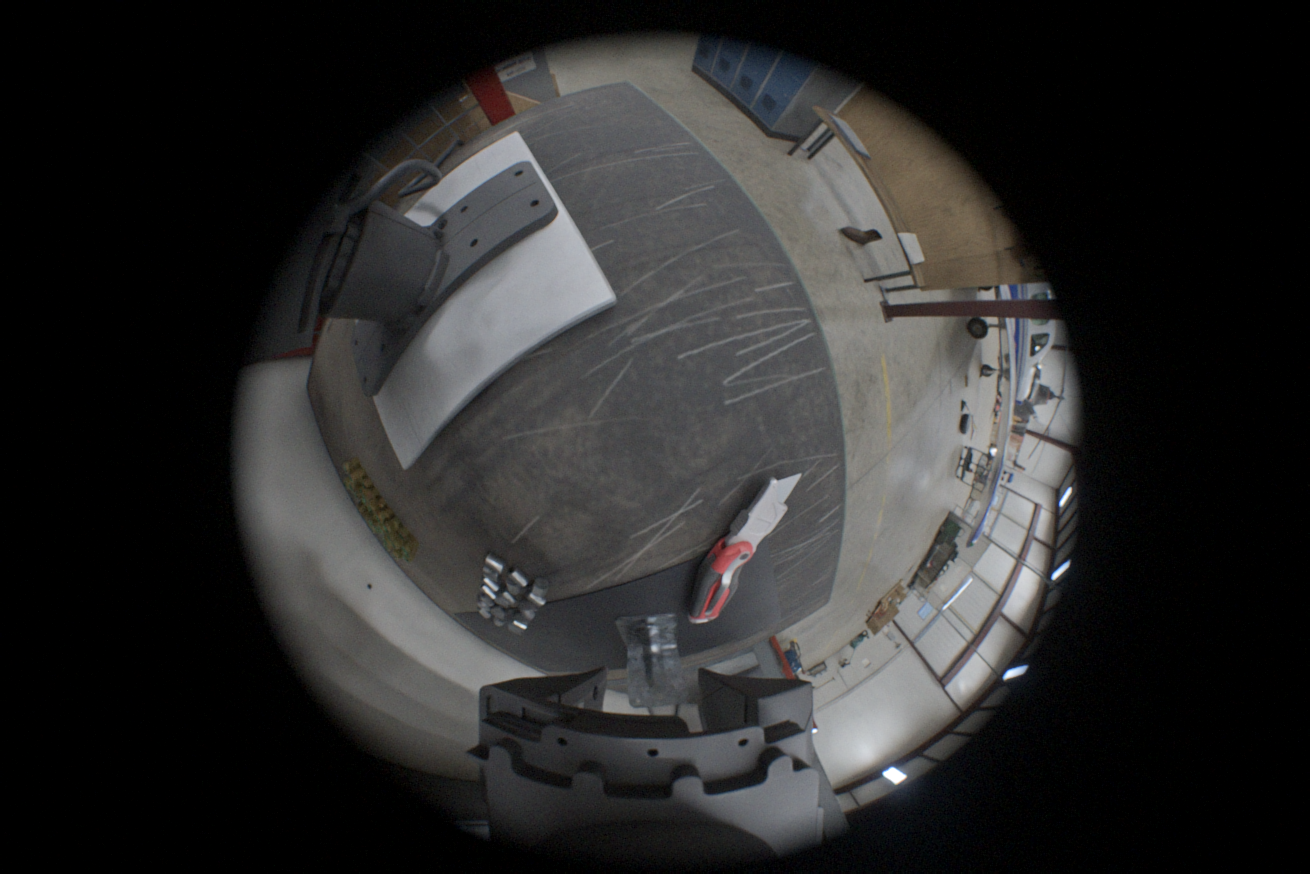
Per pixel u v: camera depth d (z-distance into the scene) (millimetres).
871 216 583
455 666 147
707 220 88
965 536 2129
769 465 149
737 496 154
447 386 95
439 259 52
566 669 258
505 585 168
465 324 85
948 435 1577
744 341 120
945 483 2067
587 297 93
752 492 155
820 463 155
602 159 58
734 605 204
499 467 129
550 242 77
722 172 69
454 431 116
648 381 123
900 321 960
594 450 133
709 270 102
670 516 154
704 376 125
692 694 489
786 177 547
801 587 220
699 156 61
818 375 130
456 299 77
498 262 75
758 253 98
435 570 159
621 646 219
